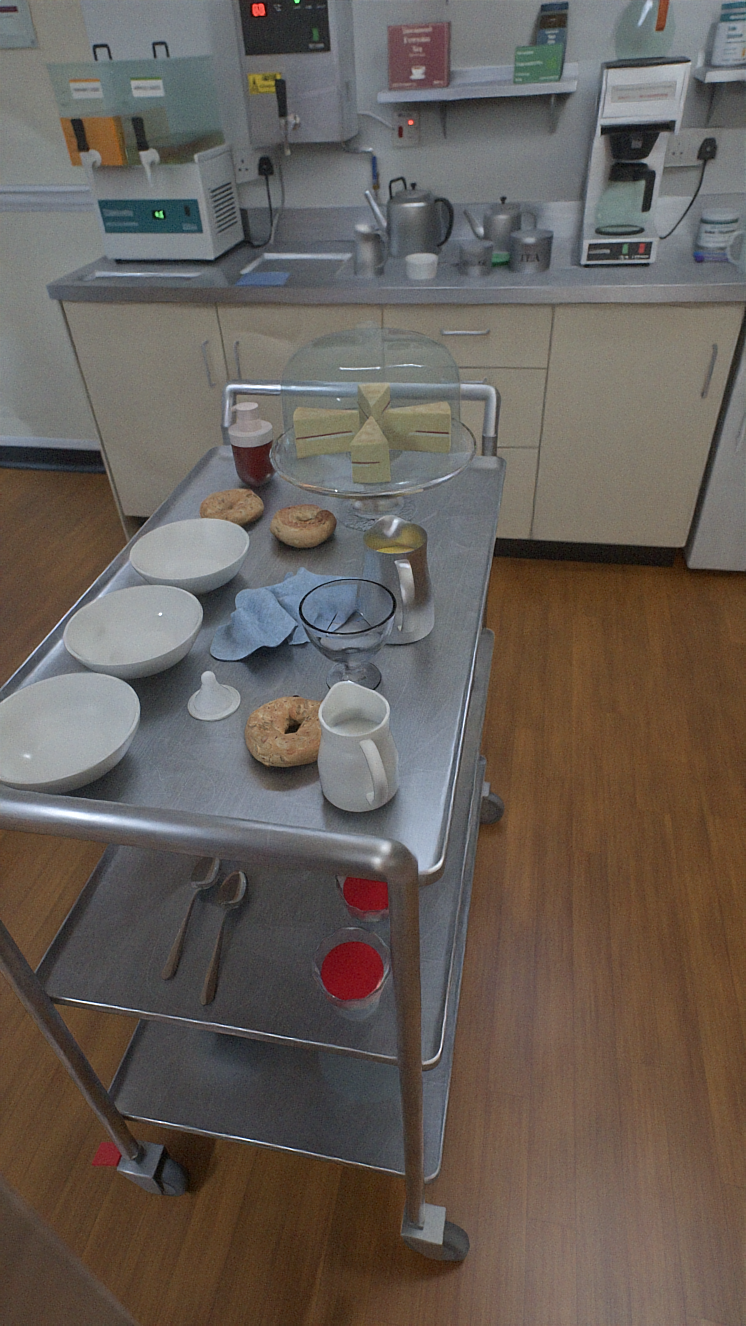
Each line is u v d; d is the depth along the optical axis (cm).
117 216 241.6
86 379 251.1
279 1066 118.4
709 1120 130.2
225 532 102.8
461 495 115.9
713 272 206.0
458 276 218.5
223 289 221.9
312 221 261.5
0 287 300.0
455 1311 112.9
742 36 201.6
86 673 78.6
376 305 218.5
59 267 290.4
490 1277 115.6
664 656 224.2
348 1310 113.6
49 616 255.6
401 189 251.7
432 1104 113.3
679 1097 133.0
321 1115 112.9
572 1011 144.9
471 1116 132.0
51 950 96.3
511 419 231.2
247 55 220.9
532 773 191.3
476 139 239.6
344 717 69.7
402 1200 123.3
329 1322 112.7
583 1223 120.1
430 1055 85.5
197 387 244.9
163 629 90.8
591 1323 111.4
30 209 278.8
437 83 218.9
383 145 245.3
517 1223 120.4
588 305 207.9
